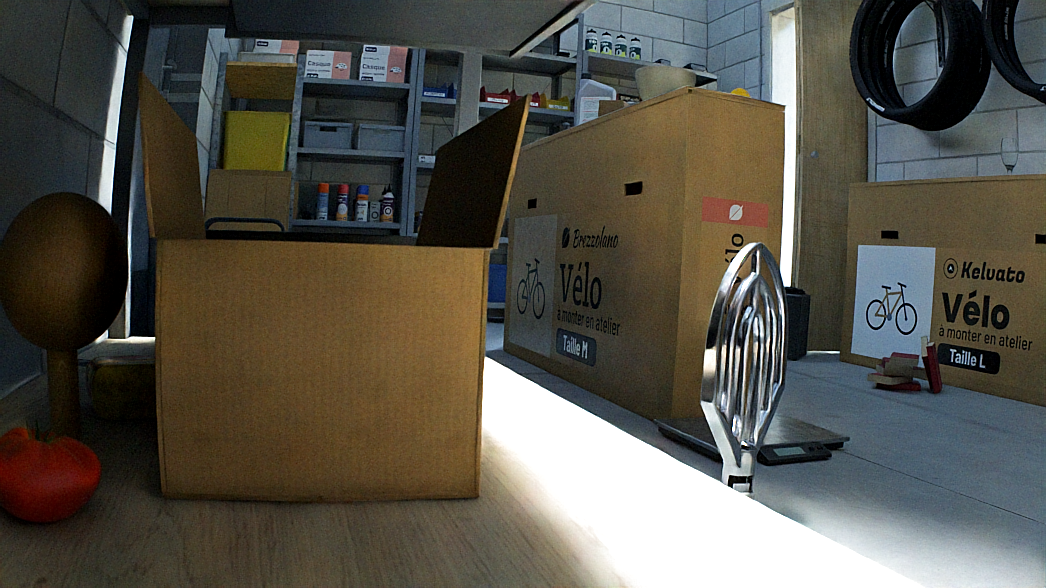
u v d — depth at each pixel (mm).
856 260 3270
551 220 2660
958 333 2661
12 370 804
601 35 4905
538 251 2787
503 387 1046
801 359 3387
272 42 3868
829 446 1628
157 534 416
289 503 507
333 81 3945
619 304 2117
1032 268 2295
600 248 2250
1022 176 2319
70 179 1040
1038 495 1230
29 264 503
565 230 2528
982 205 2529
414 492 541
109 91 1223
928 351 2492
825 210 3616
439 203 774
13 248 504
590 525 512
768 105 1837
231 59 3488
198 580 363
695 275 1806
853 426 1912
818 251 3627
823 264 3639
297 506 504
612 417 1947
